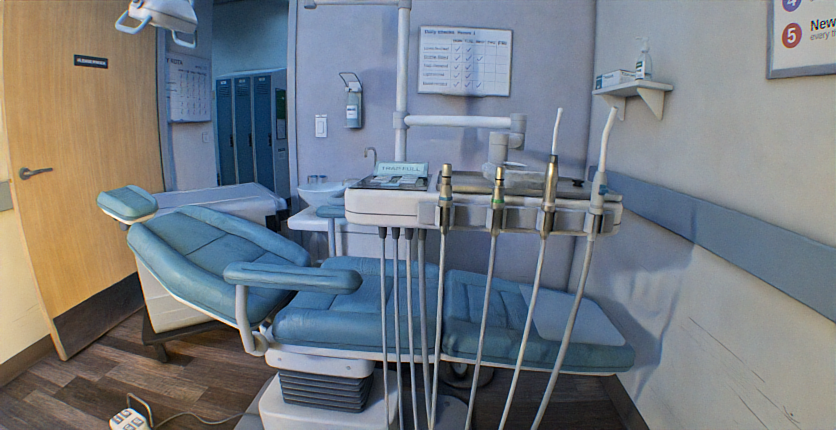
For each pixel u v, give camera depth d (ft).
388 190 2.089
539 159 6.378
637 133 4.411
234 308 2.778
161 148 6.861
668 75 3.577
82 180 4.690
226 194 5.675
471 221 2.027
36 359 4.012
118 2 4.751
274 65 14.464
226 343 5.564
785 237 1.938
